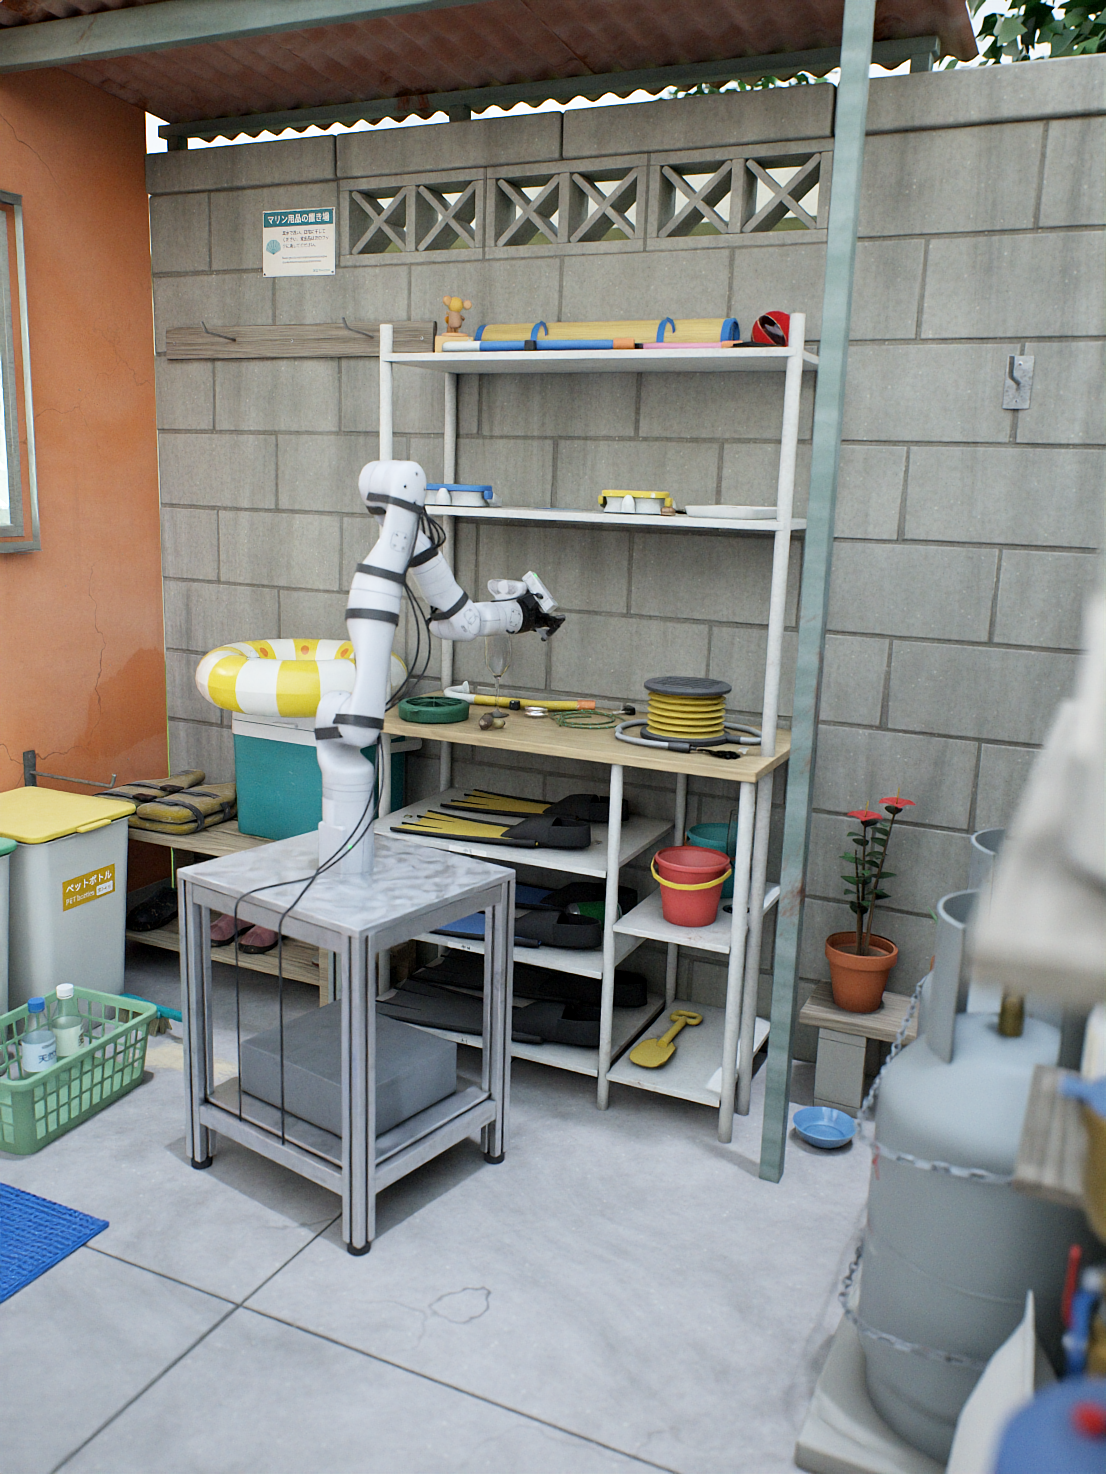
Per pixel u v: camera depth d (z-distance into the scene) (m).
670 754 2.435
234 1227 2.164
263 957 3.069
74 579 3.145
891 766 2.648
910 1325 1.615
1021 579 2.470
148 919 3.216
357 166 2.927
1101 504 2.385
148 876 3.519
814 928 2.787
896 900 2.694
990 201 2.374
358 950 1.971
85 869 2.793
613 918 2.513
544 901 2.905
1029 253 2.361
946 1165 1.521
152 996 3.093
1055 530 2.428
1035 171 2.333
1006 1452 0.576
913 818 2.647
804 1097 2.687
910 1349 1.582
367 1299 1.987
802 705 2.167
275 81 2.875
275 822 2.993
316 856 2.328
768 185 2.561
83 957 2.832
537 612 2.569
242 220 3.109
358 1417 1.739
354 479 3.102
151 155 3.175
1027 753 2.523
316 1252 2.102
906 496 2.541
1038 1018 1.836
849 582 2.617
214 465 3.281
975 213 2.389
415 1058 2.273
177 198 3.182
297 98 3.019
